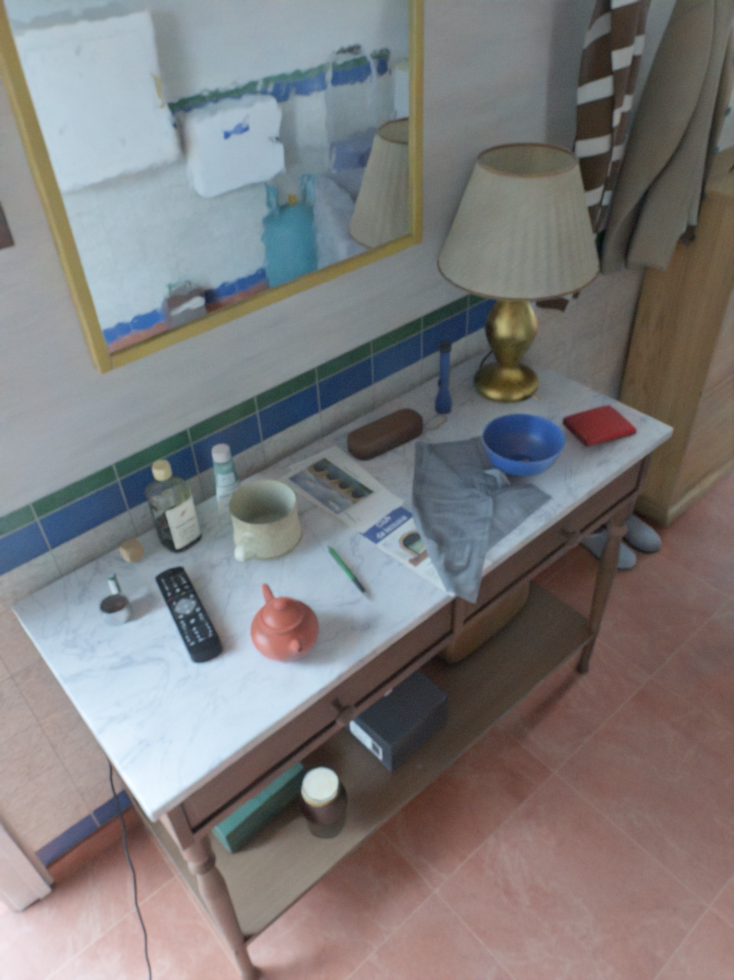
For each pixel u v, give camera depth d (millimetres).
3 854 1491
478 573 1215
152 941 1558
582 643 1863
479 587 1300
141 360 1176
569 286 1339
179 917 1591
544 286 1324
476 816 1729
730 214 1819
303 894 1455
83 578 1245
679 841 1668
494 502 1323
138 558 1267
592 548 2318
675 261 1983
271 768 1137
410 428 1465
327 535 1299
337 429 1559
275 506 1319
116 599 1187
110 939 1565
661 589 2216
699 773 1785
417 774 1620
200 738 1013
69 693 1077
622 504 1558
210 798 1052
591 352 2119
